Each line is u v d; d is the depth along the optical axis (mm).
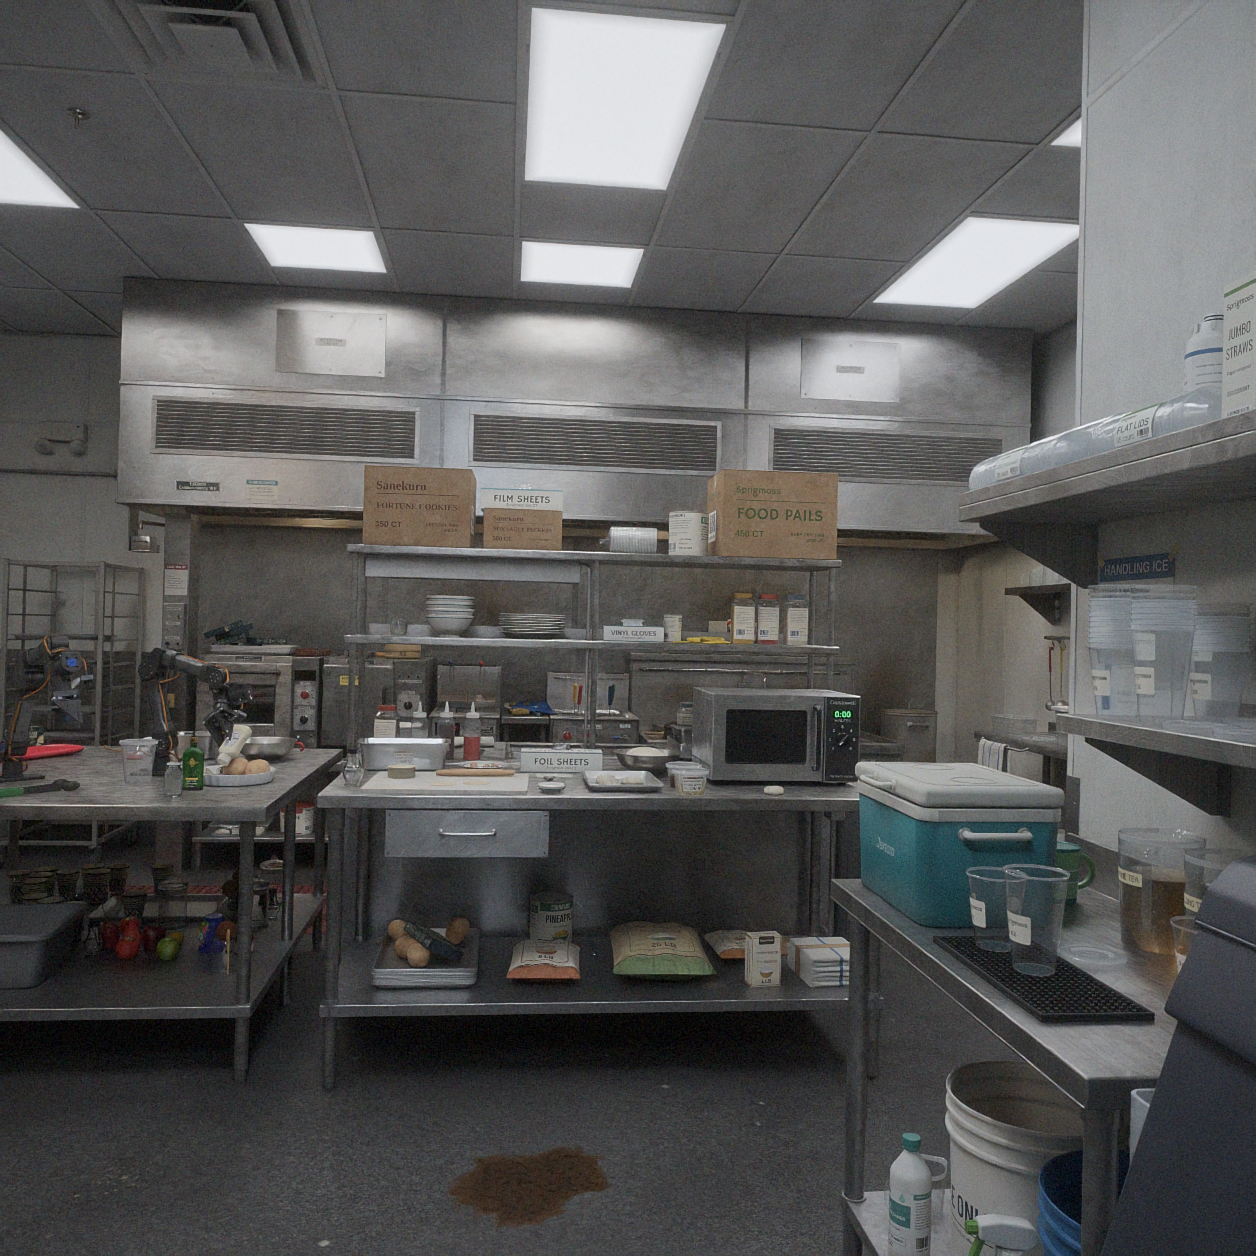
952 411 5936
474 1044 3602
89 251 5105
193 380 5492
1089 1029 1422
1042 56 3189
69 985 3387
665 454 5745
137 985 3403
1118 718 1785
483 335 5655
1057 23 3016
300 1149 2857
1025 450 2028
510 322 5671
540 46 3191
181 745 4169
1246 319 1453
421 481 4008
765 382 5821
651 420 5745
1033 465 1975
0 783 3495
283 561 6748
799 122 3638
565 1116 3089
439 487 4013
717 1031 3774
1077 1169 1596
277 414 5528
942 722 7220
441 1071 3378
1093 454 1796
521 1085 3290
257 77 3393
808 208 4370
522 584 6911
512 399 5662
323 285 5538
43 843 5906
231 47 3167
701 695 3783
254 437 5514
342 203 4442
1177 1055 848
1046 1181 1543
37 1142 2859
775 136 3744
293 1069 3365
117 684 6635
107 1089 3189
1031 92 3400
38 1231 2447
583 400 5711
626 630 4160
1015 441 5975
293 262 5171
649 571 7003
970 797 1891
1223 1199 758
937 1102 3244
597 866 4059
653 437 5750
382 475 3997
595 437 5711
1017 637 6386
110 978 3462
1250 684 1793
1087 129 2354
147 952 3740
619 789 3379
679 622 4266
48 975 3432
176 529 5912
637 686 6903
